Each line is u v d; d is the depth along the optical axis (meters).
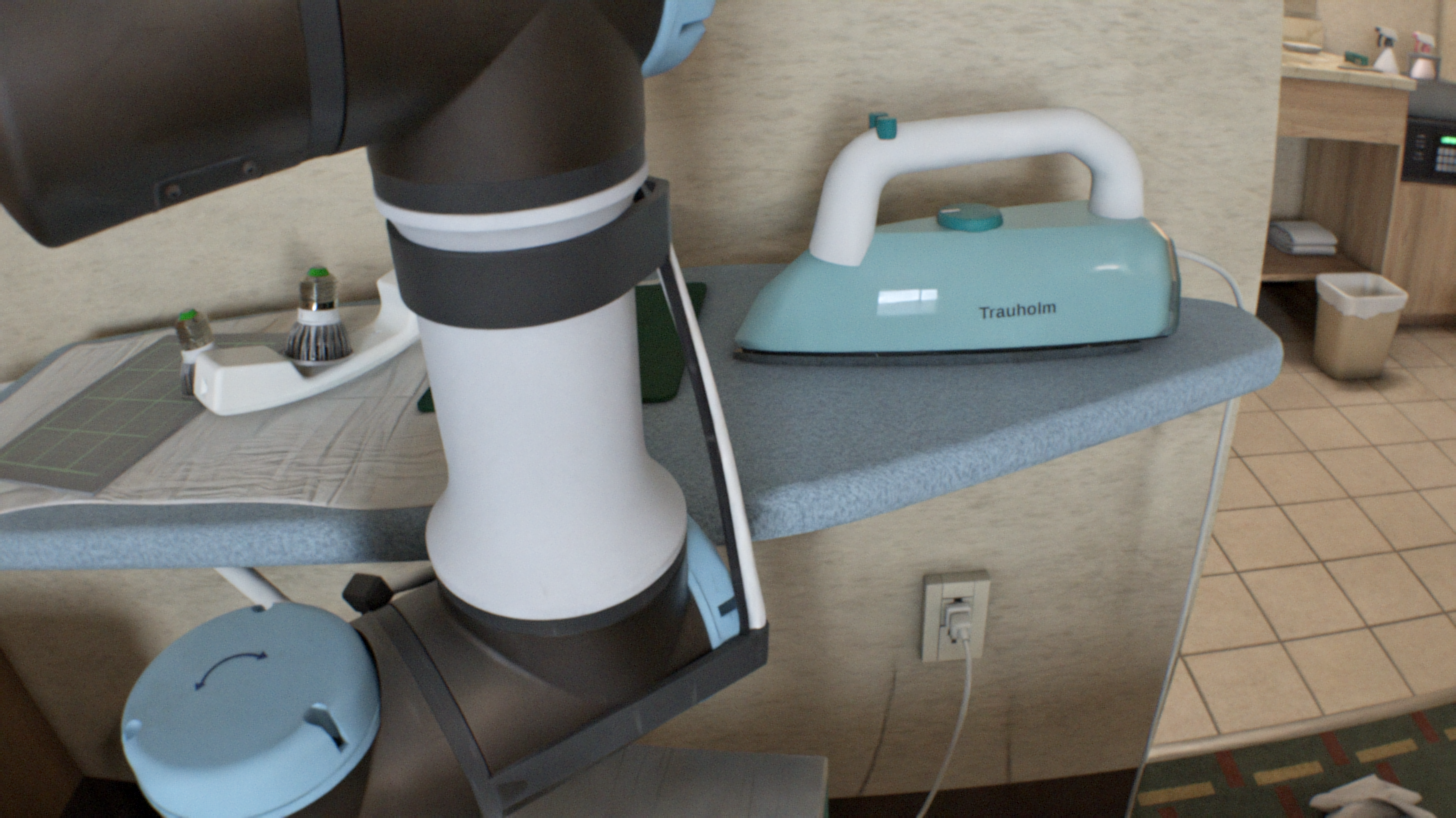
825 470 0.457
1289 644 1.413
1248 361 0.525
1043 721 1.090
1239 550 1.654
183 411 0.593
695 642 0.328
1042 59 0.699
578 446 0.261
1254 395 2.175
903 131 0.506
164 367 0.675
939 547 0.954
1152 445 0.884
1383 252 2.225
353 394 0.592
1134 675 1.049
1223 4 0.658
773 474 0.459
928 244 0.531
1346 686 1.303
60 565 0.481
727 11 0.692
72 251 0.800
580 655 0.291
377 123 0.185
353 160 0.759
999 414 0.490
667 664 0.322
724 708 1.085
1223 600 1.539
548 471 0.262
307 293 0.560
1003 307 0.530
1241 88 0.695
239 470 0.515
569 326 0.239
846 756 1.126
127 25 0.133
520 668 0.295
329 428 0.551
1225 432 0.659
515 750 0.292
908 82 0.716
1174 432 0.875
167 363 0.682
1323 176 2.495
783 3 0.687
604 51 0.201
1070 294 0.525
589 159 0.211
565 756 0.305
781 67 0.714
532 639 0.285
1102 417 0.492
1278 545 1.649
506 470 0.261
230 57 0.148
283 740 0.242
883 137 0.503
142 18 0.134
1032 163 0.745
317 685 0.262
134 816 1.293
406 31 0.169
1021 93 0.715
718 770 0.477
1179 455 0.889
